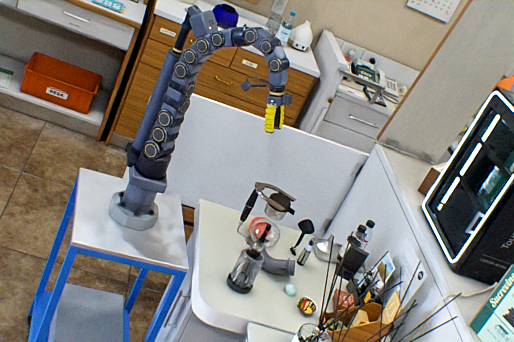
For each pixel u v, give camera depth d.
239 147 2.968
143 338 2.809
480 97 2.871
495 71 2.794
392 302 2.147
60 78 4.278
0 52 4.322
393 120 2.946
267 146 2.980
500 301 1.934
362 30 4.411
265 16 4.331
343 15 4.357
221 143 2.949
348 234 2.975
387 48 4.479
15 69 4.228
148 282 3.241
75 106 4.072
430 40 4.470
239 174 3.035
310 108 4.094
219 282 2.153
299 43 4.155
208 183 3.041
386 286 2.362
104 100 4.366
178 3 3.992
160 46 3.848
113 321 2.565
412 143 3.019
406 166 2.915
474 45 2.723
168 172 2.992
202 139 2.930
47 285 2.953
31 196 3.430
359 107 4.046
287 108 4.074
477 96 2.868
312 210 3.172
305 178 3.081
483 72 2.798
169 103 2.132
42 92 4.022
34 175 3.590
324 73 4.060
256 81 3.981
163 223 2.376
